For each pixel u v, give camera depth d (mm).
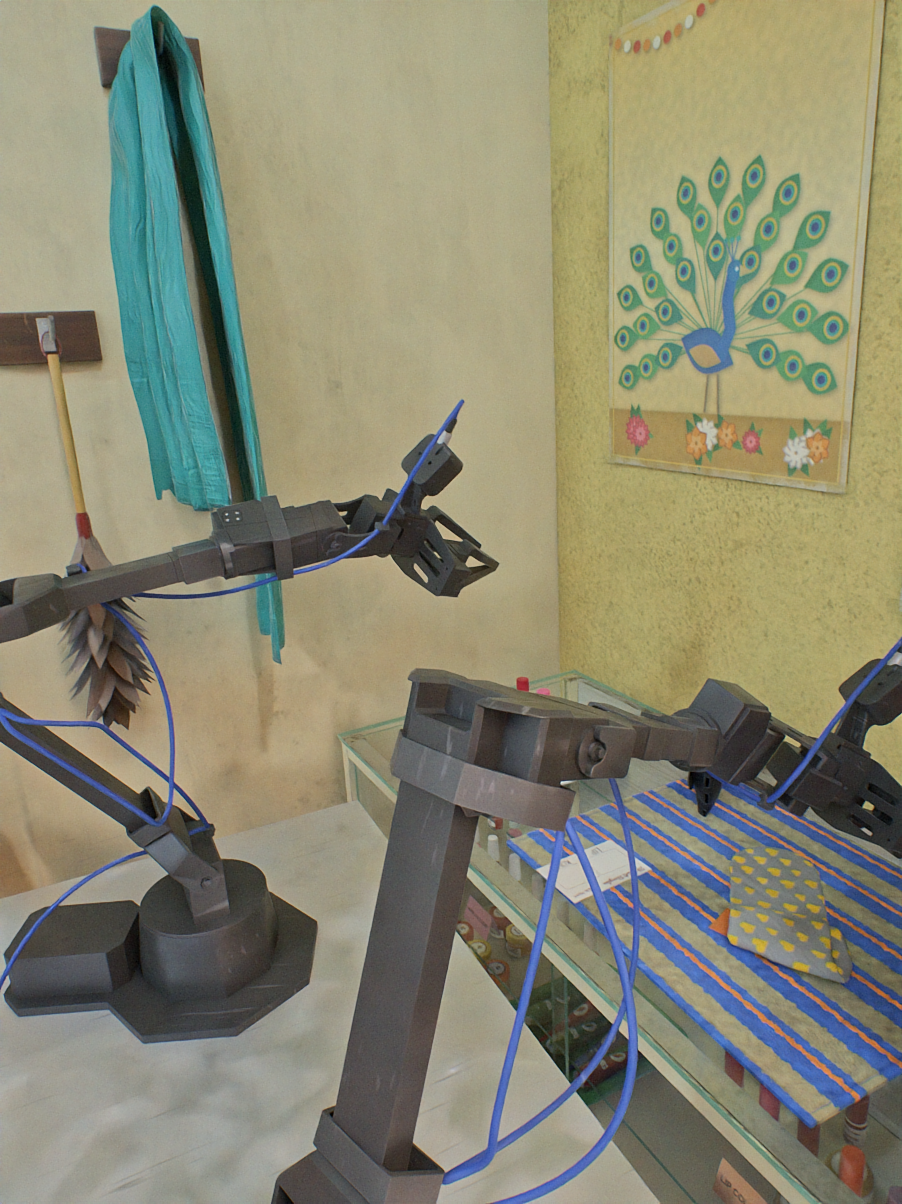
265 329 1168
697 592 1212
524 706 408
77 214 1029
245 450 1101
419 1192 423
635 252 1187
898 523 922
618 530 1342
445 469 815
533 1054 740
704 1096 661
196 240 1085
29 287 1022
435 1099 701
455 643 1439
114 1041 779
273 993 814
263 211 1132
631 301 1212
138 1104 711
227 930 803
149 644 1189
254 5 1071
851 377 932
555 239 1345
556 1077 715
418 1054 426
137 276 1037
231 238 1120
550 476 1456
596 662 1459
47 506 1086
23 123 982
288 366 1195
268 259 1149
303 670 1313
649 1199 610
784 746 706
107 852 1227
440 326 1293
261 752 1310
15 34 960
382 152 1191
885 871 906
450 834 415
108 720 1110
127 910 876
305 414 1222
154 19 948
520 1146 656
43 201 1009
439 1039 761
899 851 653
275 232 1145
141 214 1015
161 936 796
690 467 1171
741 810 1036
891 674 698
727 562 1151
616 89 1161
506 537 1440
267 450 1207
